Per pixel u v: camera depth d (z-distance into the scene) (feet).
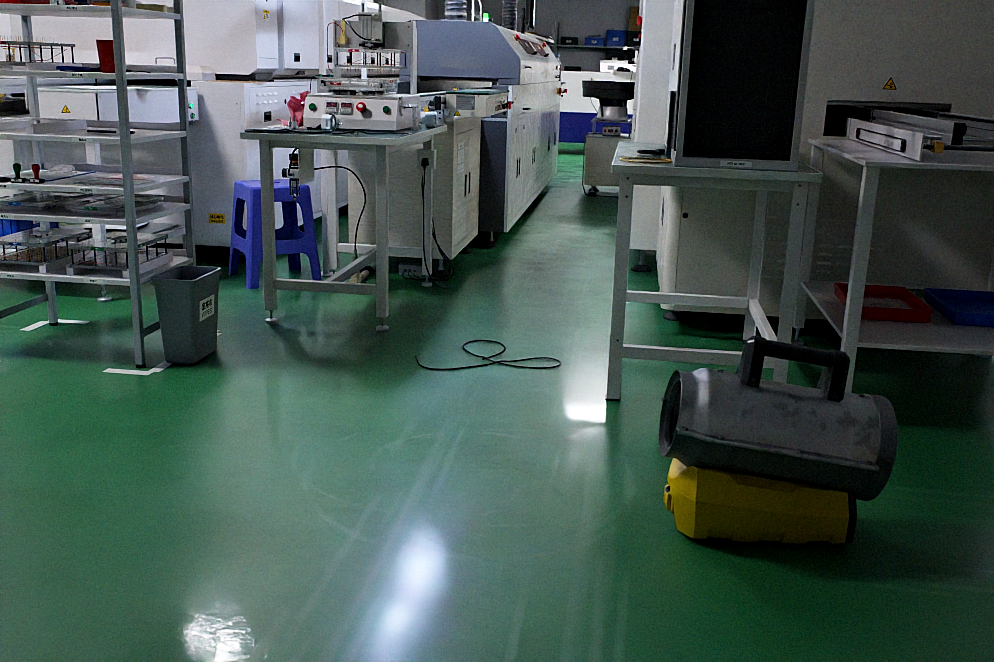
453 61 19.050
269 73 17.373
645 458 8.740
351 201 15.741
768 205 12.087
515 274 16.384
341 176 21.261
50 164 11.918
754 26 9.155
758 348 7.035
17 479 7.907
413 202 15.607
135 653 5.650
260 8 16.469
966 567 6.955
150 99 14.239
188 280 10.684
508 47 18.843
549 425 9.477
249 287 14.745
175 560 6.710
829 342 12.772
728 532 7.110
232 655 5.660
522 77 19.559
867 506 7.899
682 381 7.036
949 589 6.646
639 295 12.612
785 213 12.536
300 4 18.201
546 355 11.796
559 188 28.476
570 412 9.856
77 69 10.214
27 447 8.556
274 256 12.668
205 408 9.647
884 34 11.848
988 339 9.850
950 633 6.116
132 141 10.307
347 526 7.281
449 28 18.903
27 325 12.394
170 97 14.844
